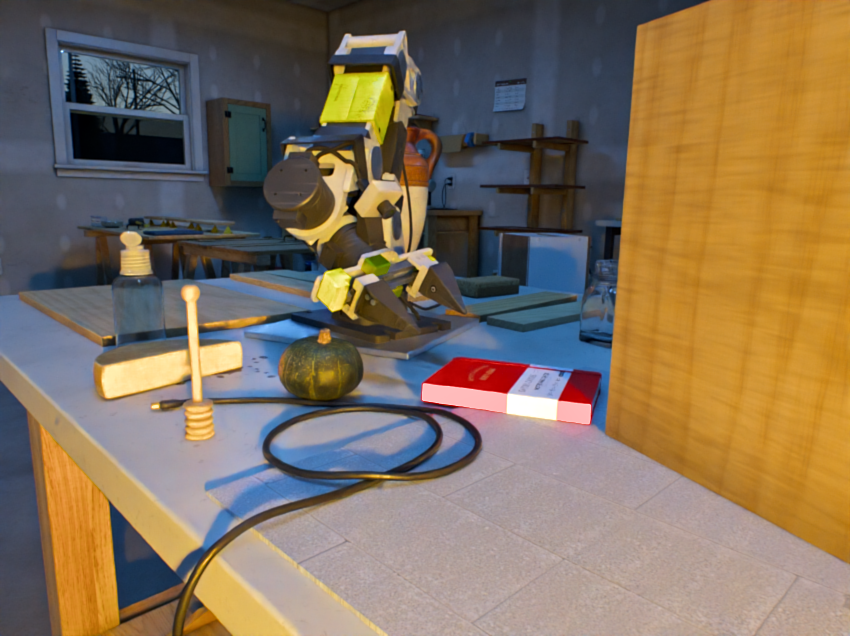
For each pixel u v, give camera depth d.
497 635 0.237
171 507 0.336
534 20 4.129
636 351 0.412
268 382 0.566
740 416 0.339
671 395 0.385
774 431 0.321
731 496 0.348
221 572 0.287
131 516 0.378
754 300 0.327
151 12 4.652
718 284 0.348
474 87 4.569
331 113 0.687
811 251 0.297
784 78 0.304
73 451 0.466
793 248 0.305
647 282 0.399
